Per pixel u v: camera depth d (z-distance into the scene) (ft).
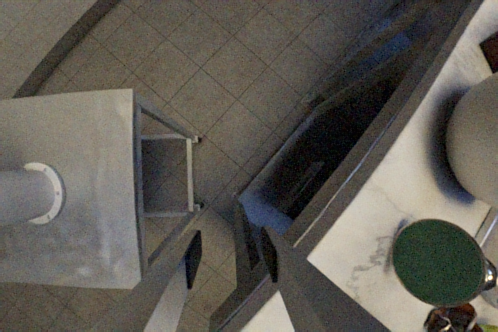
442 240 0.447
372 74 1.653
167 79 3.331
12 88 2.609
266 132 3.529
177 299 0.197
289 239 0.697
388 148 0.591
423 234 0.499
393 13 3.844
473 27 0.628
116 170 1.046
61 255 1.005
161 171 3.330
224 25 3.434
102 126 1.035
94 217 1.031
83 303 3.157
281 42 3.554
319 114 2.930
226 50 3.442
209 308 3.428
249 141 3.496
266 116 3.528
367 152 0.680
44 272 0.990
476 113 0.442
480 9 0.636
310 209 0.730
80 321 3.144
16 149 0.969
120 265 1.048
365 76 1.767
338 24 3.686
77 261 1.017
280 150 2.888
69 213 1.013
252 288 0.650
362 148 0.724
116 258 1.045
